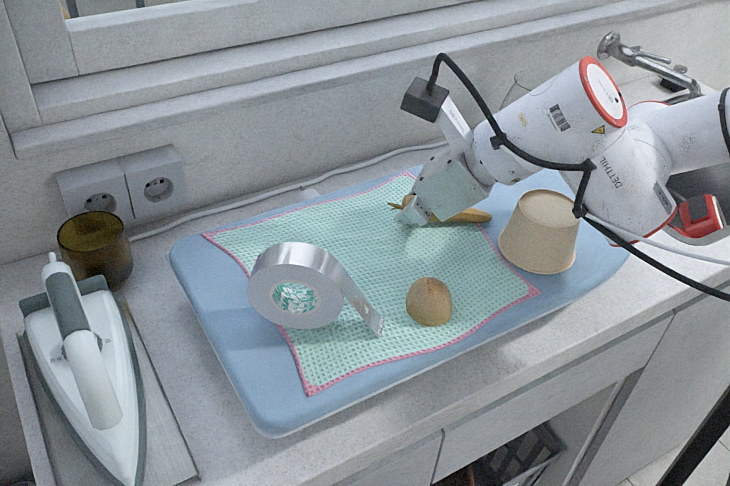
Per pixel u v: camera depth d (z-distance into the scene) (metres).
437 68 0.697
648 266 0.917
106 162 0.828
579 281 0.779
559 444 1.257
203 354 0.758
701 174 1.358
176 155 0.848
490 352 0.785
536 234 0.759
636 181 0.650
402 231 0.825
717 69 1.482
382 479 0.775
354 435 0.691
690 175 1.381
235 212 0.952
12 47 0.723
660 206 0.658
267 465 0.660
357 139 1.037
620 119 0.642
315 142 0.996
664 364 1.098
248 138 0.927
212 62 0.890
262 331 0.693
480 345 0.792
